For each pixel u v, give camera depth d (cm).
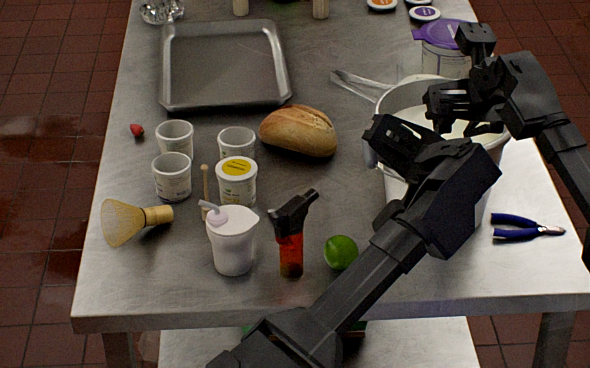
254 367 92.0
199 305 141.5
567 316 149.3
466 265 148.3
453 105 129.1
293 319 94.5
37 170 318.0
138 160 172.5
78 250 284.1
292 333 93.5
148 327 142.1
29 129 338.6
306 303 141.7
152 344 252.4
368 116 184.0
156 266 148.7
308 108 172.2
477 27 131.7
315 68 199.5
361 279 95.5
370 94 190.7
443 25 190.0
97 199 163.0
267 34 211.9
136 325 141.7
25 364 247.0
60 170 317.9
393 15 219.4
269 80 195.3
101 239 154.3
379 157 114.0
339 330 93.5
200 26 211.1
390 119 108.0
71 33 398.9
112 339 146.6
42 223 294.8
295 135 168.5
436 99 128.8
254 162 159.4
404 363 219.5
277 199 162.6
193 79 195.9
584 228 290.5
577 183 110.8
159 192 161.6
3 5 421.4
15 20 409.2
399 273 96.3
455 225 98.0
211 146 176.0
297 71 198.6
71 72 371.9
